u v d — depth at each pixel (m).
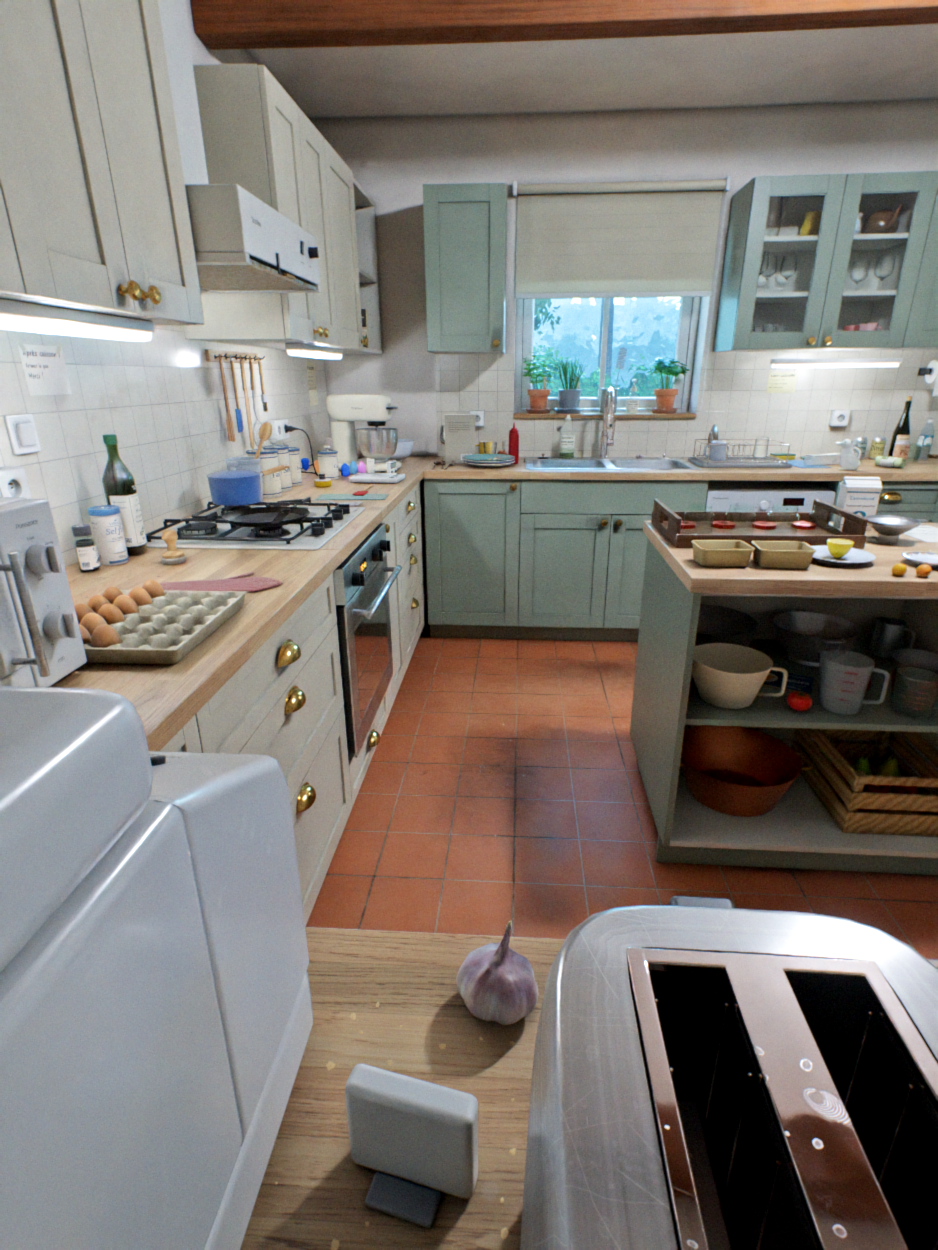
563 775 2.391
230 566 1.617
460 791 2.300
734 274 3.208
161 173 1.384
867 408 3.587
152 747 0.873
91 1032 0.215
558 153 3.262
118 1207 0.233
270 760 0.372
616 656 3.402
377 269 3.477
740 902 1.818
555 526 3.319
